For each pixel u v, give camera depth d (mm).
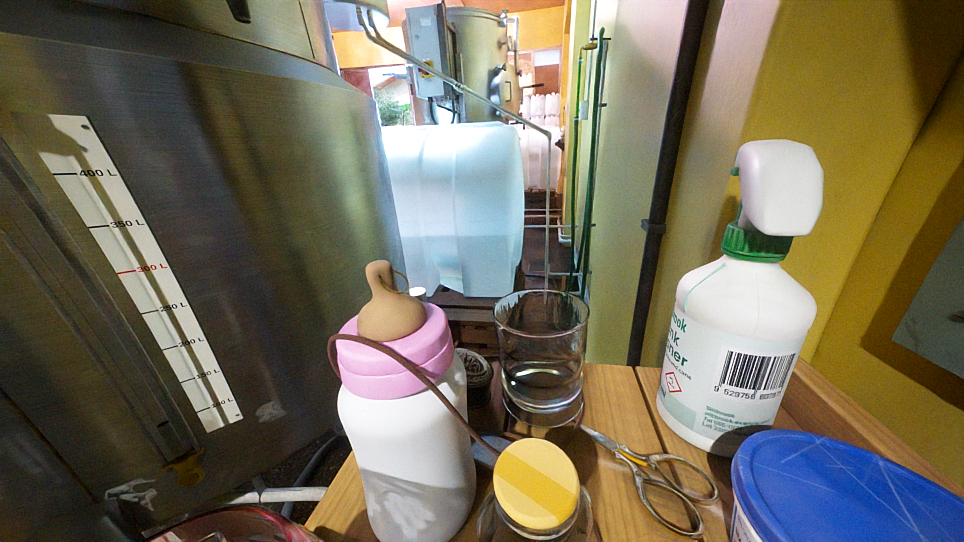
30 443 508
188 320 539
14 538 552
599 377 331
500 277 1765
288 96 590
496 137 1692
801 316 200
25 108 409
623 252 719
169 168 487
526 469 165
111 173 450
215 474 639
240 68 527
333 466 1239
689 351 237
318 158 654
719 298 213
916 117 272
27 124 410
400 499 174
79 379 501
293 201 620
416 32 2186
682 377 248
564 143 3902
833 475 174
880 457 182
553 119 6233
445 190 1645
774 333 202
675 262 429
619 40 845
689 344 236
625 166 722
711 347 223
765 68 274
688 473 238
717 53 345
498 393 316
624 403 298
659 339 485
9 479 517
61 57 414
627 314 674
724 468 241
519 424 281
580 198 2948
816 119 280
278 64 605
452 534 196
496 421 285
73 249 426
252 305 599
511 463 168
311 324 692
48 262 450
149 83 458
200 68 490
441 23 2144
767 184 185
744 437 237
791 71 270
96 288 478
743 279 212
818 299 337
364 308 162
